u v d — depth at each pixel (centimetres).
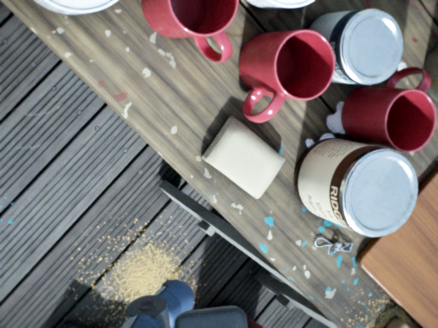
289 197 87.1
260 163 81.8
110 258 163.0
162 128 78.3
